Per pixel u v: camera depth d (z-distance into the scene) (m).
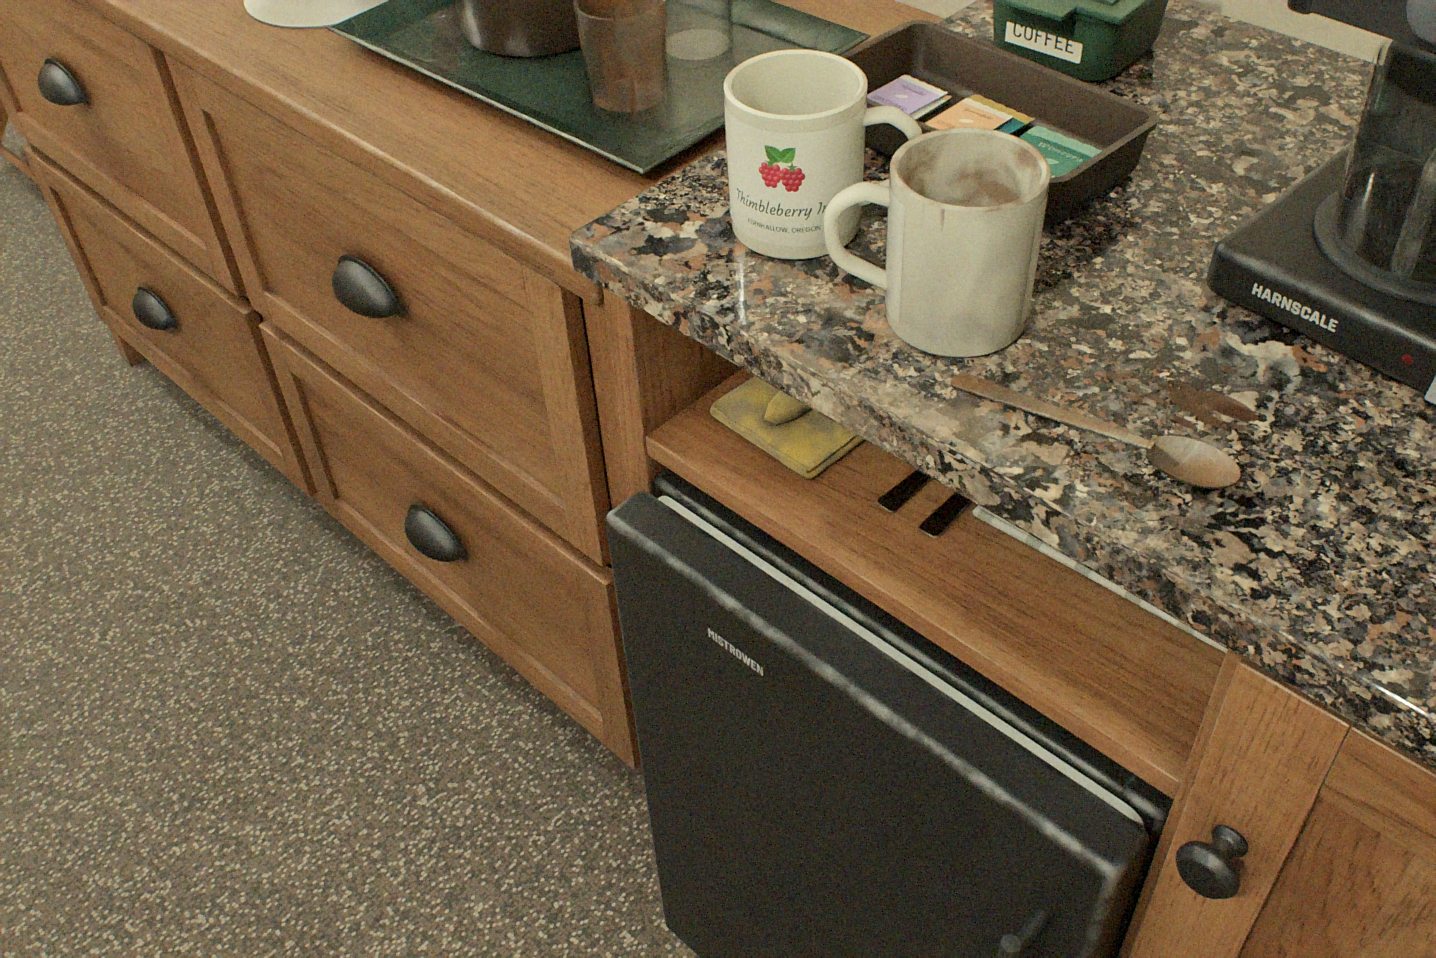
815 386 0.736
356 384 1.403
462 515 1.410
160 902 1.462
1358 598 0.600
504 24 1.149
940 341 0.725
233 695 1.664
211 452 1.992
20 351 2.191
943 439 0.687
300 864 1.490
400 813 1.532
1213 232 0.808
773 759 0.967
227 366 1.731
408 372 1.305
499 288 1.058
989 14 1.029
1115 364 0.723
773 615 0.879
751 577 0.904
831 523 0.882
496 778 1.561
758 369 0.766
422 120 1.108
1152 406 0.698
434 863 1.484
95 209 1.753
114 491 1.940
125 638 1.738
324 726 1.624
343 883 1.471
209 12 1.279
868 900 0.981
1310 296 0.708
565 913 1.435
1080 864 0.751
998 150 0.720
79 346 2.194
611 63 1.158
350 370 1.394
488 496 1.311
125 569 1.827
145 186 1.578
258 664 1.698
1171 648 0.796
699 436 0.948
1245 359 0.722
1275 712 0.619
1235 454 0.670
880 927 0.992
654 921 1.424
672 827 1.196
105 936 1.435
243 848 1.507
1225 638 0.614
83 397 2.098
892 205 0.699
